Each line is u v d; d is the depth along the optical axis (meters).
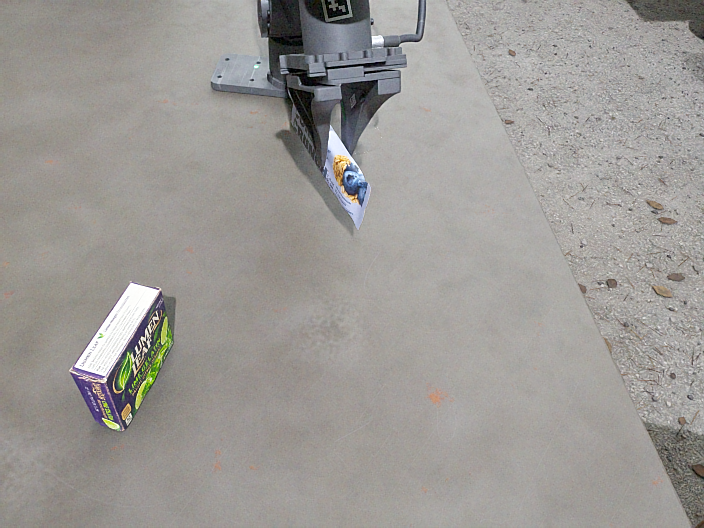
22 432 0.497
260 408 0.521
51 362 0.539
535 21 2.933
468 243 0.656
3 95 0.778
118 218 0.653
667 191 2.194
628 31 2.916
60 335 0.557
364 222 0.668
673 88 2.624
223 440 0.501
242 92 0.805
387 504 0.475
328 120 0.556
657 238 2.044
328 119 0.555
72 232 0.637
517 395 0.542
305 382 0.539
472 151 0.755
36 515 0.457
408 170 0.726
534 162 2.263
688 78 2.680
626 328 1.800
